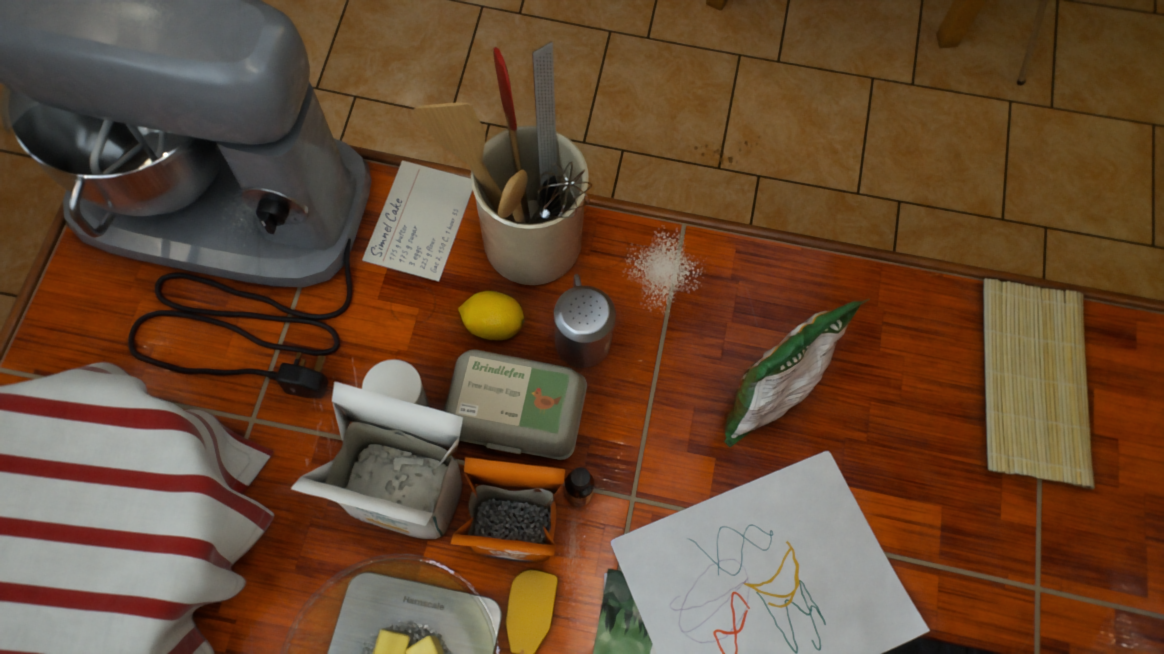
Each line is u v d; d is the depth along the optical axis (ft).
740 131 7.824
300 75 3.206
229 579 3.243
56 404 3.279
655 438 3.781
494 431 3.550
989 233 7.536
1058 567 3.649
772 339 3.952
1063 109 7.980
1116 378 3.933
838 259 4.096
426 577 3.562
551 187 3.804
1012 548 3.669
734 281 4.045
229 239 3.916
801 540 3.651
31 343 3.854
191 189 3.703
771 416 3.694
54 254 3.998
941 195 7.651
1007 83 8.055
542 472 3.290
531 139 3.725
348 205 3.983
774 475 3.740
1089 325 4.015
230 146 3.357
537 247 3.683
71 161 3.829
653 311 3.983
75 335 3.872
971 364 3.937
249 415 3.770
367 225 4.091
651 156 7.722
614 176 7.639
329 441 3.740
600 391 3.847
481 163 3.474
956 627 3.557
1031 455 3.766
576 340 3.610
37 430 3.269
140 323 3.885
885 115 7.913
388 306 3.957
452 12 8.172
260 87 3.037
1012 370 3.905
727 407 3.838
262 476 3.684
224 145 3.357
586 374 3.872
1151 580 3.643
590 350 3.705
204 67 2.999
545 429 3.542
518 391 3.593
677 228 4.130
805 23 8.233
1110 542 3.689
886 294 4.042
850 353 3.939
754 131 7.827
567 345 3.704
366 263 4.026
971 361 3.942
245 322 3.912
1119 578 3.642
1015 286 4.036
